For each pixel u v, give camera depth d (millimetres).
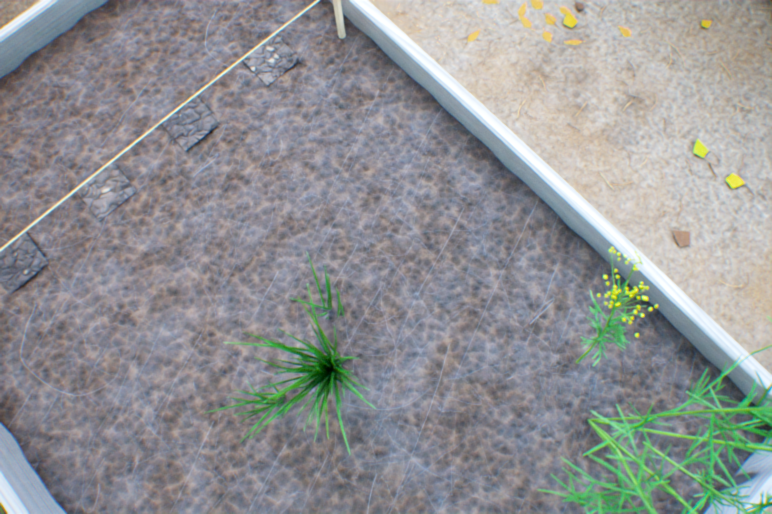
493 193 677
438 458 598
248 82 722
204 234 667
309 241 663
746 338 983
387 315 639
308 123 704
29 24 698
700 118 1100
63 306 642
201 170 688
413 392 618
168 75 724
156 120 708
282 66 724
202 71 725
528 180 667
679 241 1026
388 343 628
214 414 610
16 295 646
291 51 730
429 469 594
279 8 750
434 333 633
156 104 715
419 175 684
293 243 664
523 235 663
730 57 1137
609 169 1072
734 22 1160
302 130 701
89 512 584
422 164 688
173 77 724
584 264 653
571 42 1147
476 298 644
